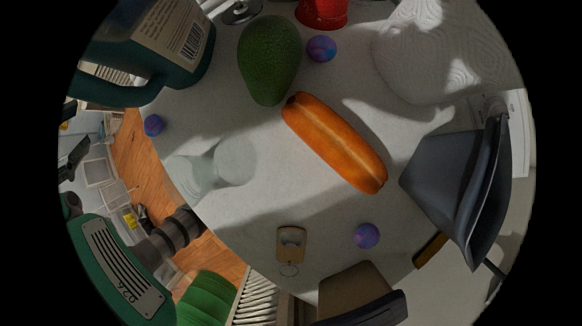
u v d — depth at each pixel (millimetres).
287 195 181
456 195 71
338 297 145
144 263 186
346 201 182
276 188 180
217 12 144
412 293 205
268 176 179
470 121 162
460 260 156
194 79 150
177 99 165
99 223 104
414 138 171
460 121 164
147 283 131
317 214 185
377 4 138
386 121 169
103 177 815
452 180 83
